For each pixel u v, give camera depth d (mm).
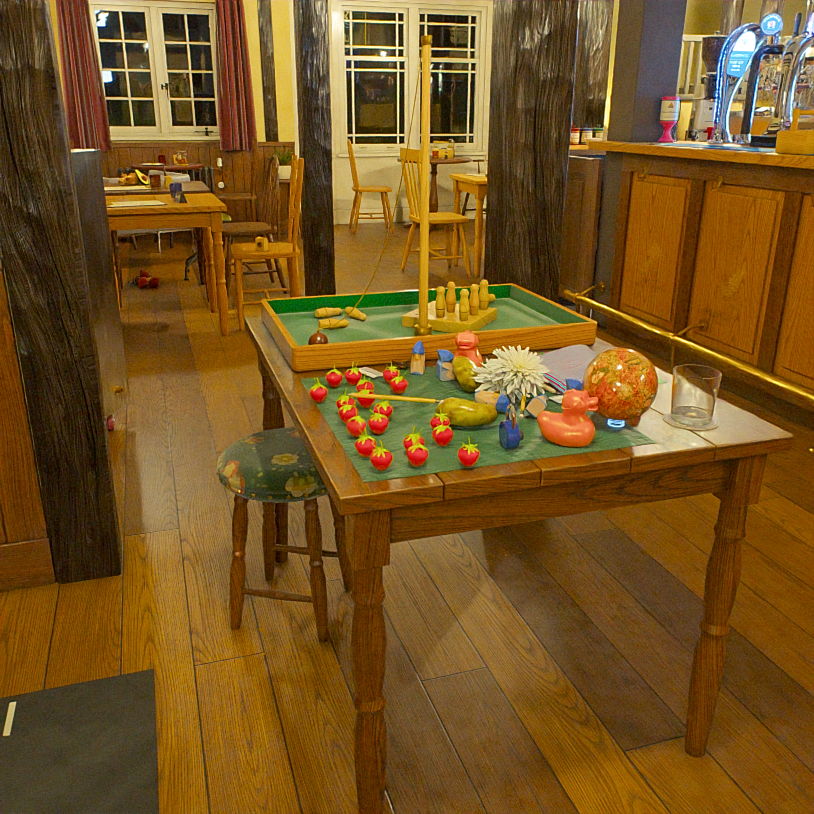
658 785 1567
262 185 8118
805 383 3332
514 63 2143
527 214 2279
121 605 2123
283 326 1819
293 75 7882
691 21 8941
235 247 4785
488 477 1208
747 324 3602
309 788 1556
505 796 1540
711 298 3816
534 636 2004
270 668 1886
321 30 4754
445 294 2214
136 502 2675
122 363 3239
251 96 7728
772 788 1563
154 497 2709
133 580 2235
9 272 1914
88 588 2197
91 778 1573
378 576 1246
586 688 1826
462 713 1749
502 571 2284
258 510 2624
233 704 1773
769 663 1913
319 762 1617
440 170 9244
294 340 1845
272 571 2225
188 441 3164
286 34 7722
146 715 1735
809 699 1798
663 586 2217
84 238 2915
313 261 5204
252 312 5160
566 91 2196
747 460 1390
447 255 6557
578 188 4869
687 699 1794
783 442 1367
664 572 2284
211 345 4441
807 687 1835
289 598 1965
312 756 1632
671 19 4211
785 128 3760
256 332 1979
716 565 1480
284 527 2281
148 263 6755
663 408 1488
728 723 1726
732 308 3685
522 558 2351
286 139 8041
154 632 2014
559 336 1841
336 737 1681
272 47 7710
